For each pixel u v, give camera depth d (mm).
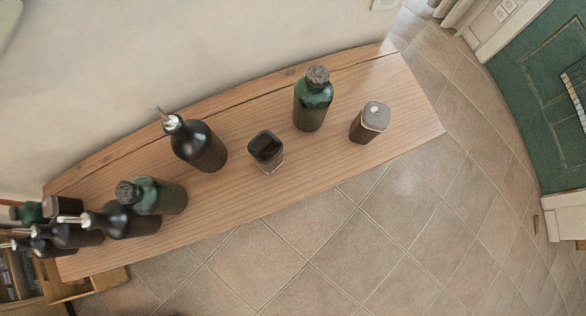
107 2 222
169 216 491
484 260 871
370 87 563
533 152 944
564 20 449
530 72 804
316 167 517
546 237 876
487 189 952
